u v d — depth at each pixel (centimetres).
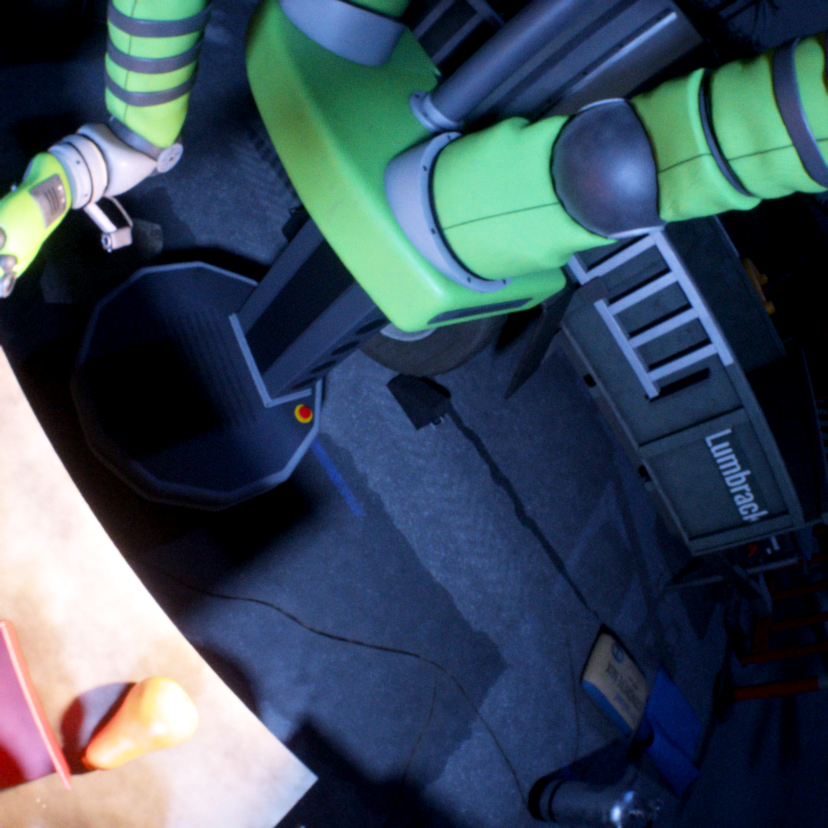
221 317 117.7
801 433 175.5
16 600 33.1
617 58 49.3
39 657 32.6
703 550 159.5
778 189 25.6
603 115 33.6
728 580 218.8
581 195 36.6
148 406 98.3
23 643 32.1
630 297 132.6
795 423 184.7
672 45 44.6
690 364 131.2
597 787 137.9
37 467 38.6
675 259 120.4
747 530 146.4
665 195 32.7
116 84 29.3
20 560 34.7
